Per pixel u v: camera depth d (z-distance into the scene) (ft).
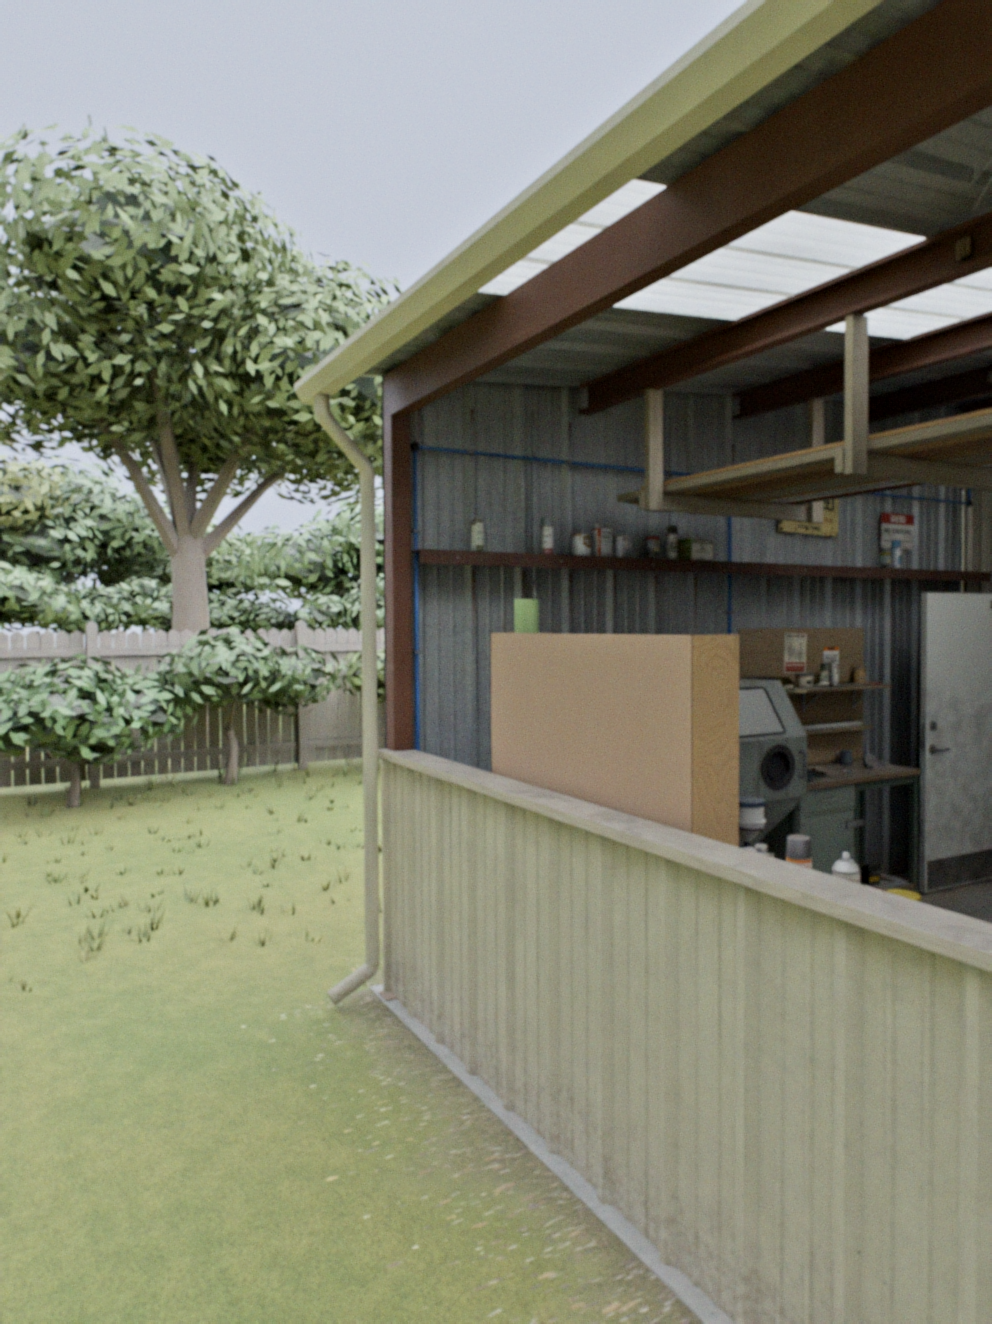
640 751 9.238
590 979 9.311
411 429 14.424
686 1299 7.781
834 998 6.491
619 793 9.571
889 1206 6.140
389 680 14.082
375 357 11.531
